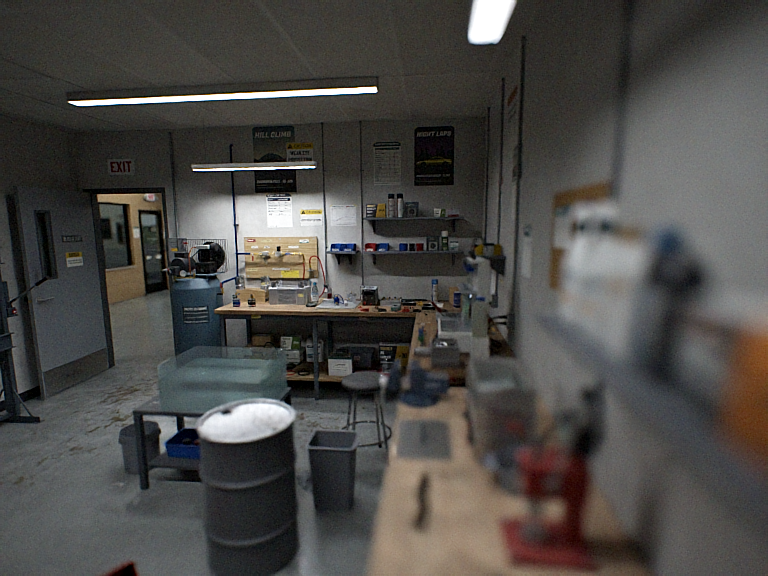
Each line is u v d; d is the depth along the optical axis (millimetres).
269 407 2351
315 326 4113
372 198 4514
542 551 1031
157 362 5458
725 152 774
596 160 1380
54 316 4399
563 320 1056
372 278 4643
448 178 4391
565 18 1717
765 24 684
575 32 1595
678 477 910
